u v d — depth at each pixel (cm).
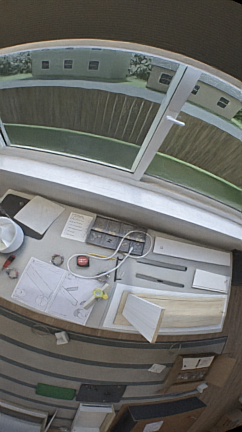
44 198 89.1
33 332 92.7
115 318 59.5
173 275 77.8
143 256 80.0
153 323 34.2
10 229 65.6
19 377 55.6
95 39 13.1
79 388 60.6
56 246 75.7
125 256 79.6
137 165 60.9
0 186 97.2
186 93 26.2
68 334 99.5
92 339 100.3
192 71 19.2
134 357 92.3
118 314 60.8
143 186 71.9
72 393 53.4
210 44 8.5
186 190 69.3
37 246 73.6
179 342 104.9
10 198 84.2
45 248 73.9
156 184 72.3
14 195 85.8
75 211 88.4
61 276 67.8
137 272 75.9
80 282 68.1
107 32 11.0
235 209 69.9
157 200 70.7
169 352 97.2
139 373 79.7
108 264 75.8
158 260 81.3
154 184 72.0
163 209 68.5
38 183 76.1
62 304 60.3
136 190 71.5
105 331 107.4
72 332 101.4
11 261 64.7
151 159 55.0
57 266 70.4
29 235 75.3
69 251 75.7
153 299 67.3
